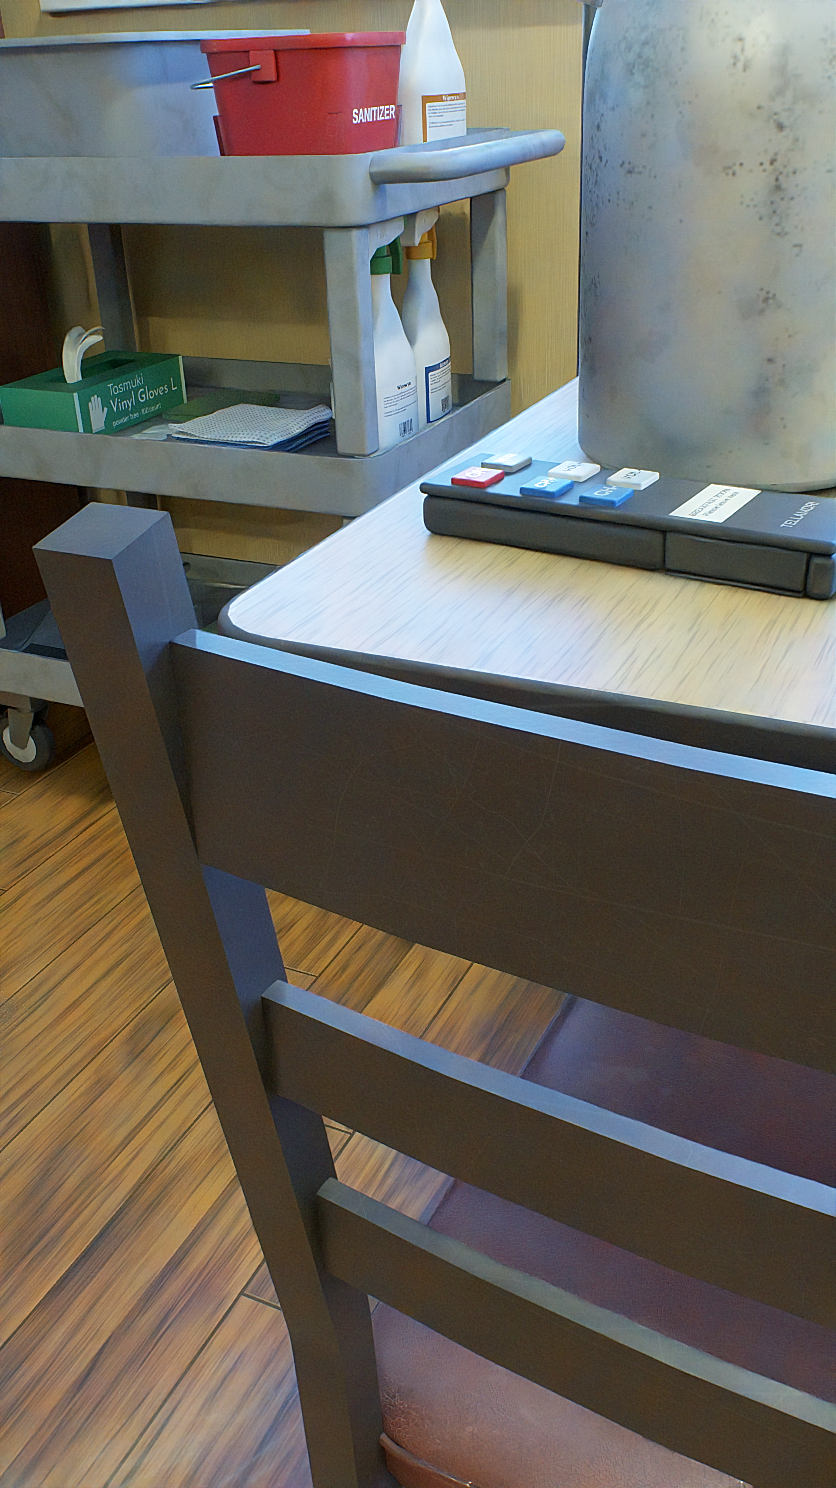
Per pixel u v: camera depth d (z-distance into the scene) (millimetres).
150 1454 1001
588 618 500
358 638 492
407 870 279
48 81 1413
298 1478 979
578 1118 314
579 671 458
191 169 1356
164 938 347
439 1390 503
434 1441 494
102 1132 1304
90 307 2046
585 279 638
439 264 1772
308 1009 353
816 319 578
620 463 642
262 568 2057
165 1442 1009
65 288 2051
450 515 581
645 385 615
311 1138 404
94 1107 1336
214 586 2103
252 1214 422
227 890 334
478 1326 393
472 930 277
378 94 1374
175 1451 1002
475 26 1620
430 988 1484
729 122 547
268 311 1914
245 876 312
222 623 512
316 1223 418
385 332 1524
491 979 1494
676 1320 527
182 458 1520
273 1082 373
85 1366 1072
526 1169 327
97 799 1895
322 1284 431
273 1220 417
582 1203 322
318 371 1864
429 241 1602
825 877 229
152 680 290
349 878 291
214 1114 1320
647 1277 546
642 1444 480
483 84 1645
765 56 533
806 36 528
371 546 583
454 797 264
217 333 1968
